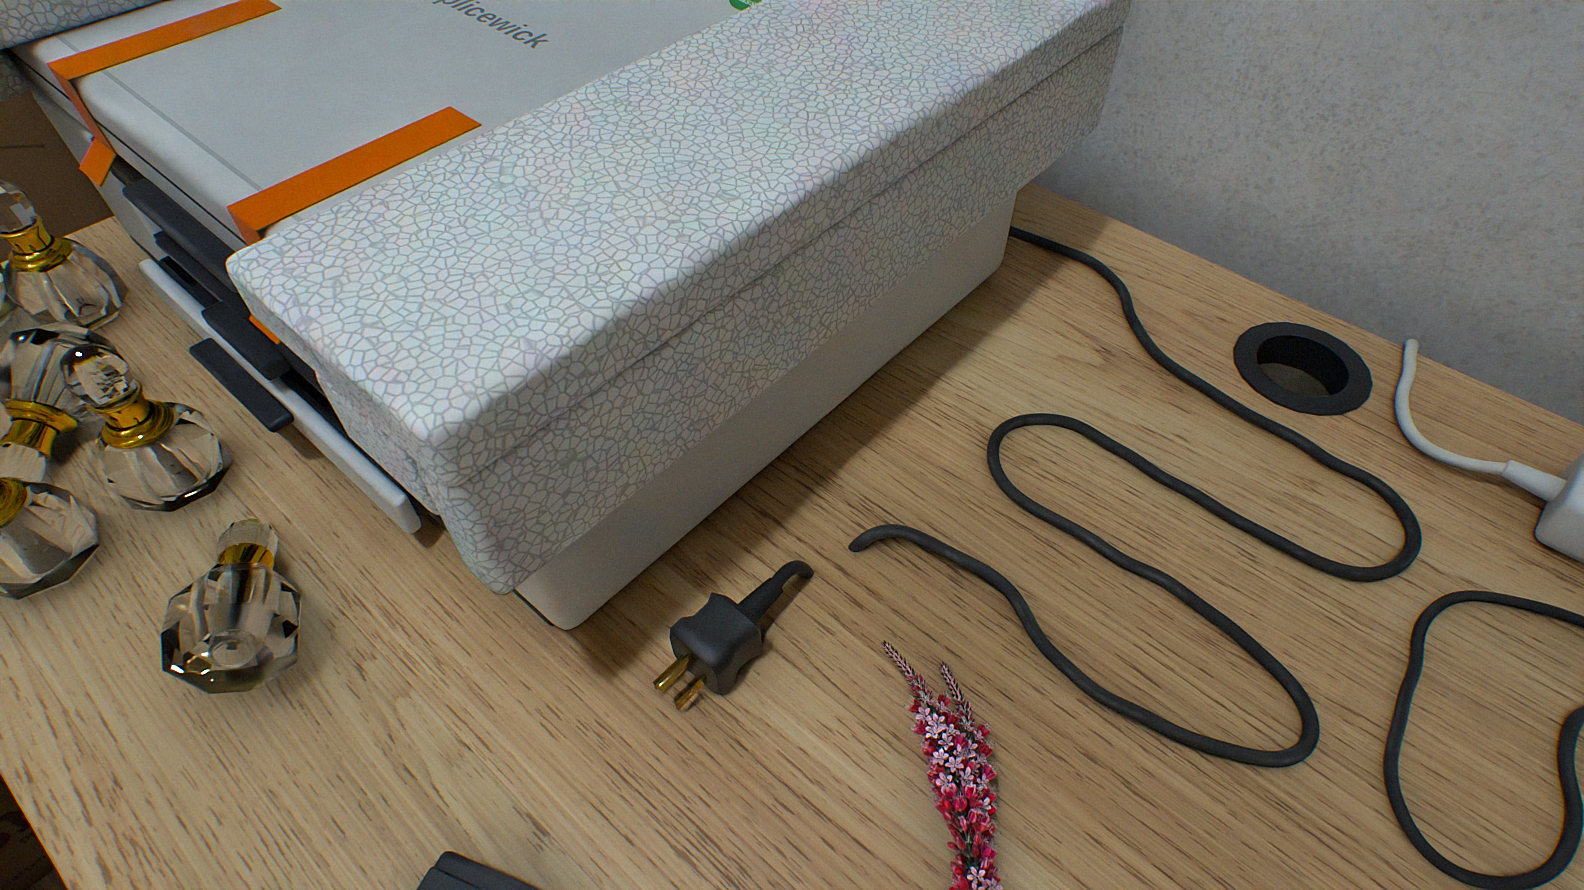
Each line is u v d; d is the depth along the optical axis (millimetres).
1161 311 528
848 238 339
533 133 322
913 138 337
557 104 335
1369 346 510
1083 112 450
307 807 340
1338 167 509
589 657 381
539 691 371
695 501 402
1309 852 332
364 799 342
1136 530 426
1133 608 399
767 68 354
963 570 411
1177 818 340
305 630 388
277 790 344
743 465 419
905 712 367
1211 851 332
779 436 432
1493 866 330
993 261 525
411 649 383
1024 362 499
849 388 464
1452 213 485
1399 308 532
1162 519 430
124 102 384
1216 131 543
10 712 364
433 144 363
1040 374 493
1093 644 387
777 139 320
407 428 236
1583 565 415
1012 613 397
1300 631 392
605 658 381
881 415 473
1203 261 559
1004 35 374
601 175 305
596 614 395
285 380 435
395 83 396
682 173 306
